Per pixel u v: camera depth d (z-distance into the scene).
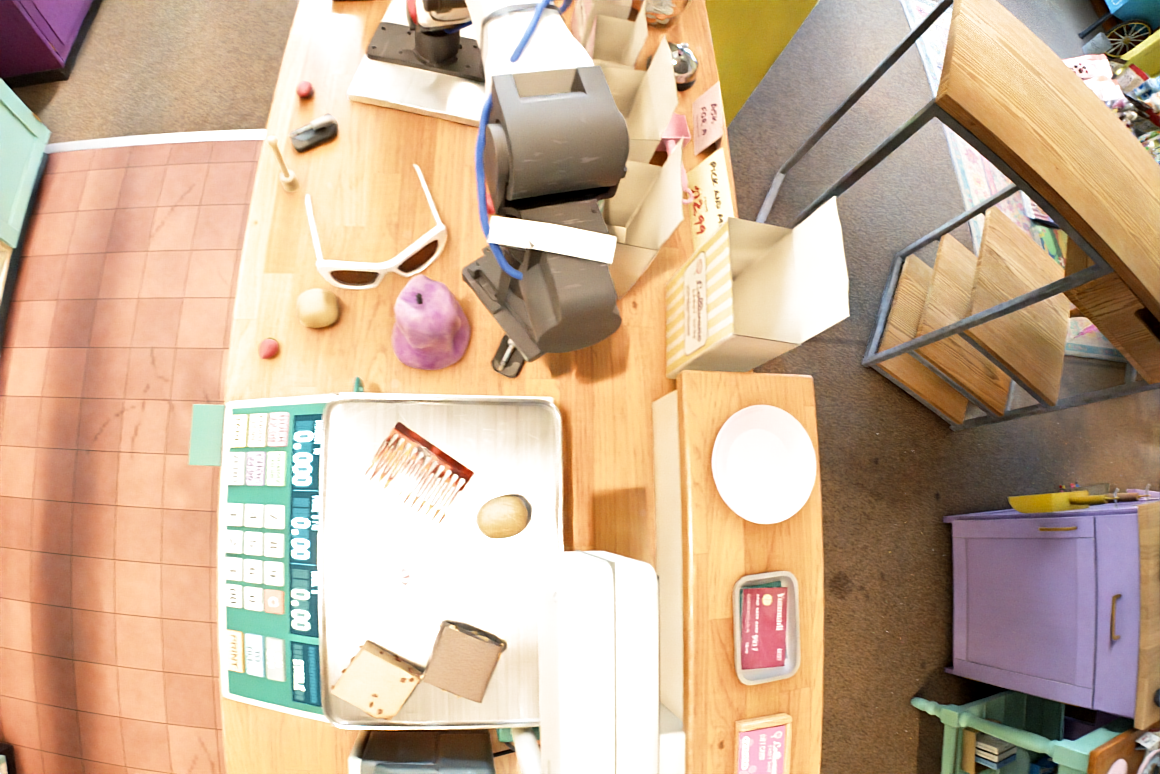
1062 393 2.076
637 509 0.717
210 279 1.551
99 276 1.485
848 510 1.777
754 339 0.574
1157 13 2.337
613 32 0.729
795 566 0.599
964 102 0.899
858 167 1.177
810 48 2.137
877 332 1.890
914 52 2.284
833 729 1.638
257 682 0.554
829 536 1.749
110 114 1.571
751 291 0.701
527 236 0.348
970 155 2.207
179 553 1.405
